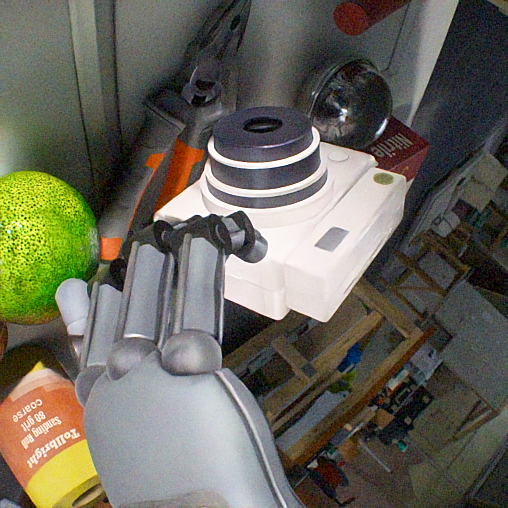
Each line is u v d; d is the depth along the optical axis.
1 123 0.201
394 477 6.515
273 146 0.253
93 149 0.258
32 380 0.314
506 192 6.447
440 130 3.495
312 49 0.338
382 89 0.330
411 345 3.303
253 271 0.266
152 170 0.277
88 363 0.127
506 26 2.976
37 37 0.182
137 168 0.270
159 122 0.256
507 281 7.934
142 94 0.258
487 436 6.974
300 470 0.538
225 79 0.294
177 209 0.295
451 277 7.033
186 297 0.119
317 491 0.525
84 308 0.152
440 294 5.081
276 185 0.264
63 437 0.293
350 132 0.336
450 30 2.343
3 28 0.165
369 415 2.873
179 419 0.101
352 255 0.267
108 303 0.141
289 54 0.324
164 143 0.268
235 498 0.095
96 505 0.415
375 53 0.406
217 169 0.272
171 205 0.299
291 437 4.895
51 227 0.193
